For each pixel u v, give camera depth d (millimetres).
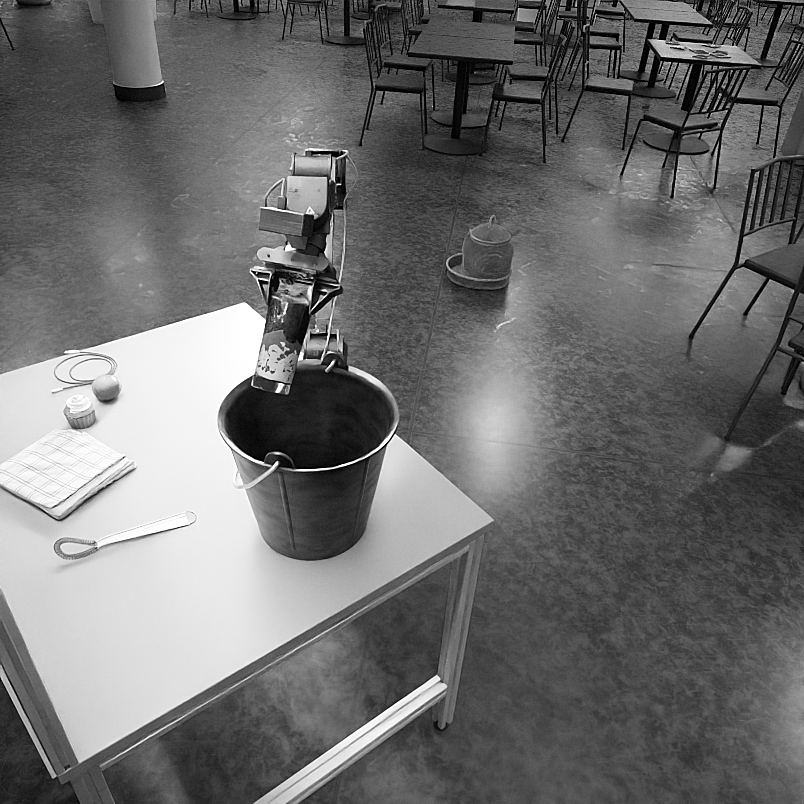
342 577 1263
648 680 1991
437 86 7408
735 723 1901
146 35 6161
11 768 1716
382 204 4723
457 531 1366
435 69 8044
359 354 3252
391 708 1653
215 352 1820
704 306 3794
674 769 1794
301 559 1288
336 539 1262
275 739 1804
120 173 4940
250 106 6453
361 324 3467
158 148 5402
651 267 4149
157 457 1491
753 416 3019
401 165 5366
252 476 1161
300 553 1274
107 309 3461
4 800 1657
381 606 2146
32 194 4563
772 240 4562
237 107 6406
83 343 3212
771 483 2682
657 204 4976
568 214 4744
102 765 1034
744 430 2937
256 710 1864
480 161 5534
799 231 4425
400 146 5735
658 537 2430
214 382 1715
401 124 6233
